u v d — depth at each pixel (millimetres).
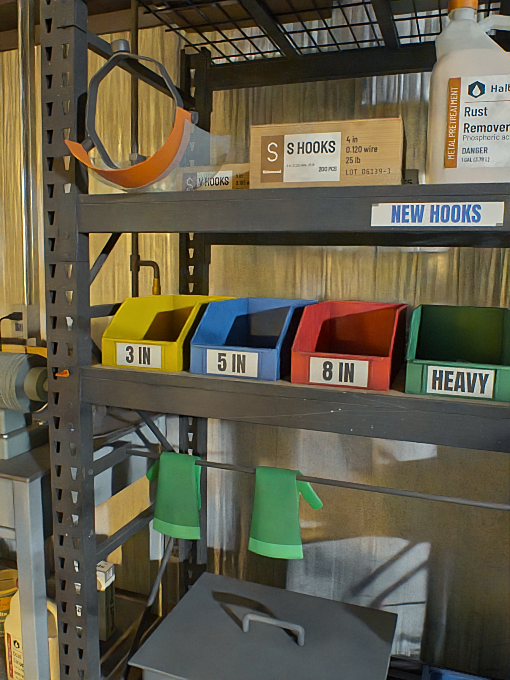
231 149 1859
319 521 1904
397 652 1868
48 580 2019
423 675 1341
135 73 1269
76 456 1116
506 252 1607
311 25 1726
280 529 1129
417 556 1801
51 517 1289
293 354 986
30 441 1338
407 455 1774
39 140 2117
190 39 1874
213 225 958
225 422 1982
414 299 1712
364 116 1702
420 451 1759
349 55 1392
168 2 1170
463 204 818
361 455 1826
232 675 1195
